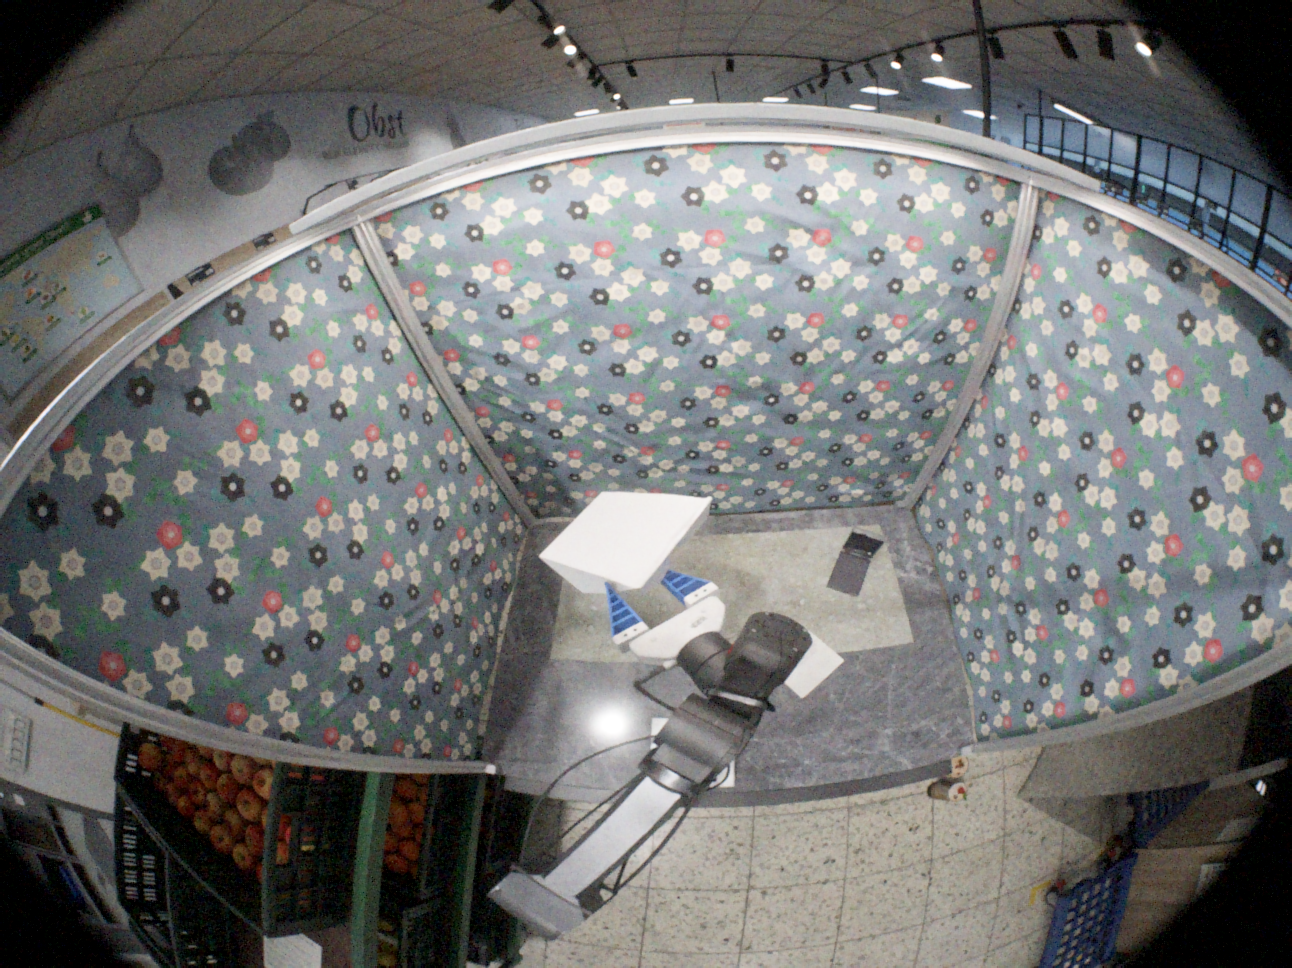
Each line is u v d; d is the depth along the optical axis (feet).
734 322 1.646
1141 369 0.619
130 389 0.507
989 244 1.096
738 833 2.777
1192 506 0.444
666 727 0.820
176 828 0.646
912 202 1.056
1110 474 0.832
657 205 1.245
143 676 0.444
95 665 0.320
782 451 2.294
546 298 1.607
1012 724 1.156
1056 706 0.913
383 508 1.573
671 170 1.121
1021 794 1.995
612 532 1.753
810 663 2.001
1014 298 1.221
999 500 1.576
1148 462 0.636
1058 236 0.787
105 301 2.589
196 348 0.692
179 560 0.656
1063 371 1.029
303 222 0.888
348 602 1.288
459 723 1.833
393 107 8.131
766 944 1.666
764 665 0.867
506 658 2.311
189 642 0.623
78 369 2.396
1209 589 0.333
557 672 2.212
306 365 1.137
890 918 1.520
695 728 0.803
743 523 2.756
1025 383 1.284
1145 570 0.633
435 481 1.927
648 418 2.141
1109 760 1.213
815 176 1.059
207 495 0.768
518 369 1.922
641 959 1.705
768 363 1.807
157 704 0.450
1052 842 1.342
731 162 1.069
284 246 0.859
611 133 33.204
